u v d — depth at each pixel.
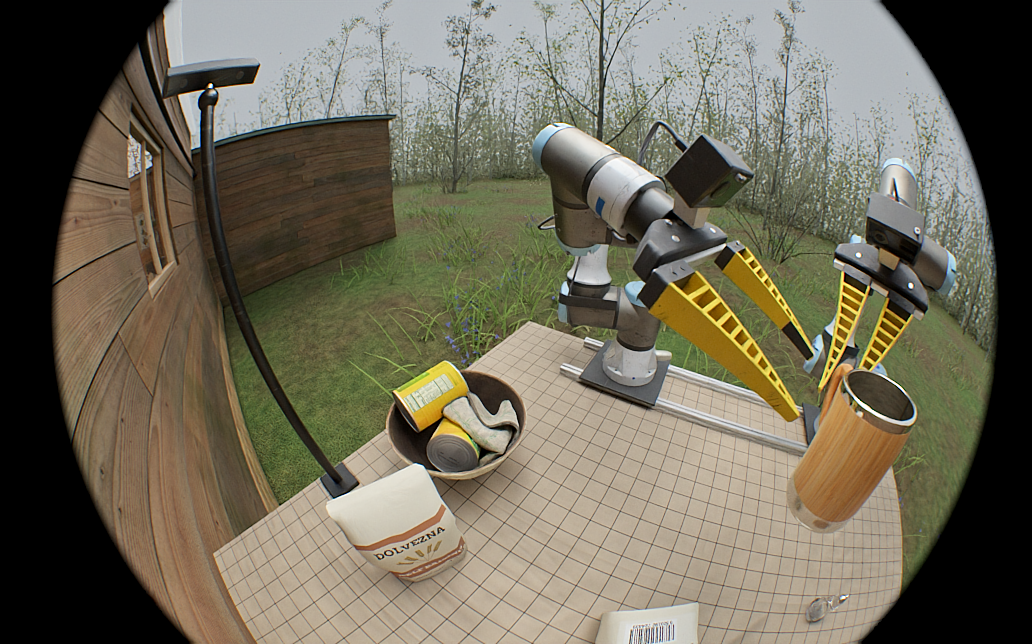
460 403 0.426
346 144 3.756
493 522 0.378
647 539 0.334
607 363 0.650
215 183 0.163
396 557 0.214
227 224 2.523
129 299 0.258
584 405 0.609
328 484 0.383
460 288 2.955
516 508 0.402
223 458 0.597
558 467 0.474
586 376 0.653
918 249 0.072
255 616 0.111
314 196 3.644
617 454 0.492
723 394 0.604
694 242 0.194
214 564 0.163
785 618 0.120
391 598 0.240
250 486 0.695
